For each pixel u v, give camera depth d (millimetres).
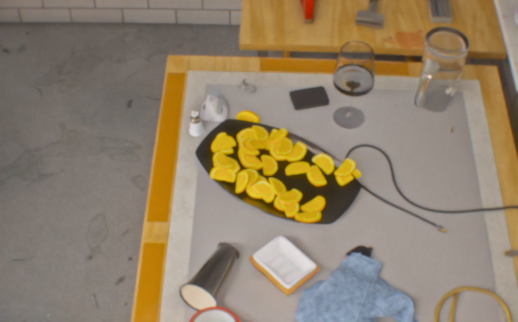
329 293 1841
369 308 1824
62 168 3295
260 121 2227
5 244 3056
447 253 1965
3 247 3047
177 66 2358
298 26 2505
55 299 2911
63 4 3778
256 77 2334
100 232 3101
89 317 2869
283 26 2504
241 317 1850
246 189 2052
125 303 2909
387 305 1829
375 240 1988
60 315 2870
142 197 3209
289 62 2373
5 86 3585
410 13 2555
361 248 1952
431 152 2167
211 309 1797
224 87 2306
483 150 2175
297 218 1989
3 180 3251
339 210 2015
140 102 3531
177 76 2331
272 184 2048
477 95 2305
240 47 2468
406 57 3320
